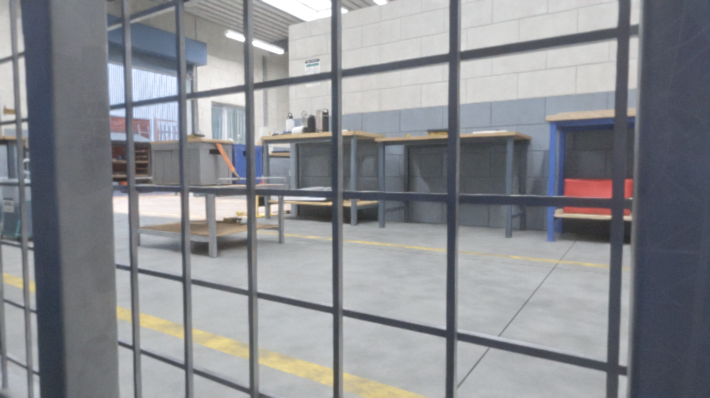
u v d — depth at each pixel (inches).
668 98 2.66
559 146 139.20
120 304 66.06
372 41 177.08
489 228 152.27
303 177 199.91
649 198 2.73
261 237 132.79
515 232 142.20
